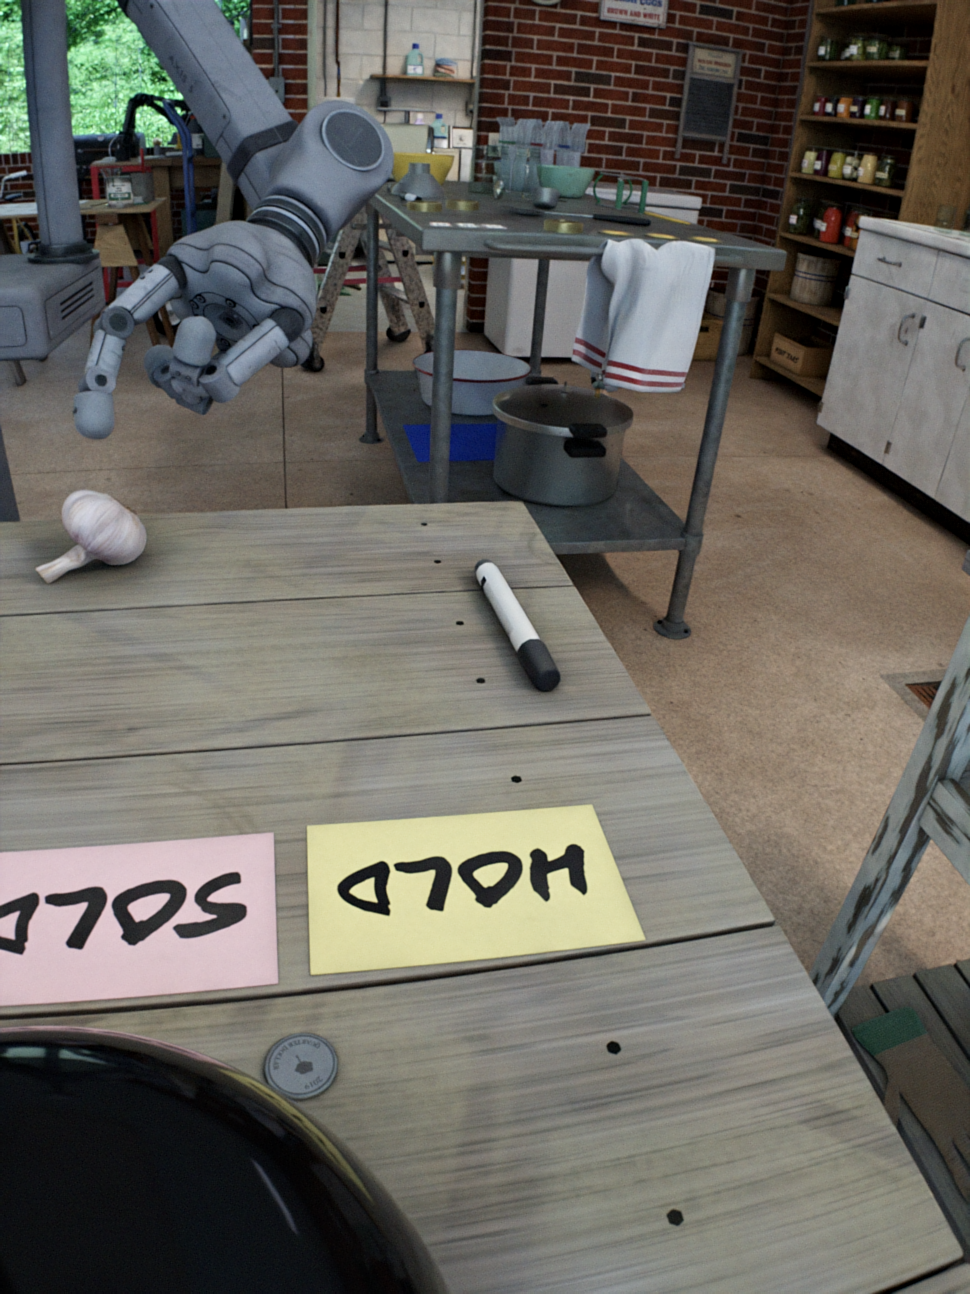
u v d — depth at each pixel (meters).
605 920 0.326
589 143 4.244
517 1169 0.242
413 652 0.479
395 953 0.307
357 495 2.666
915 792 0.769
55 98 0.877
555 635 0.503
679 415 3.613
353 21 6.336
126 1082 0.156
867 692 1.894
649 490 2.165
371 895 0.330
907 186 2.977
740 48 4.092
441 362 1.596
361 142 0.615
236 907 0.320
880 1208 0.230
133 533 0.519
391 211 1.791
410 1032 0.281
